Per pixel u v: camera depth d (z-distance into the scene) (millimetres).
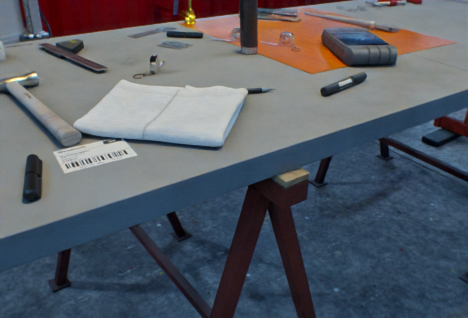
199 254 1645
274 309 1418
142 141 674
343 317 1390
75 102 811
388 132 795
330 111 781
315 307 1426
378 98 839
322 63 1027
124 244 1690
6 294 1459
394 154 2339
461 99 895
